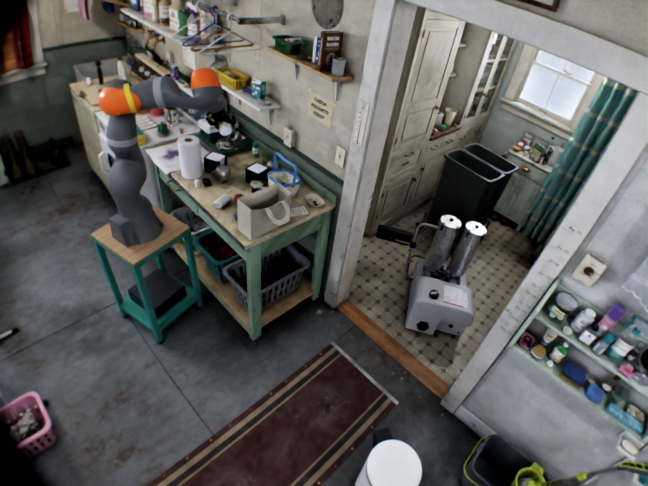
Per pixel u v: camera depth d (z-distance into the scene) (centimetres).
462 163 338.5
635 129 111.6
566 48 115.5
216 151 239.7
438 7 137.7
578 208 133.7
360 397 228.5
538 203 338.3
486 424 217.2
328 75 172.7
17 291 225.4
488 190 310.3
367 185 214.6
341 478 190.5
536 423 190.4
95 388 194.8
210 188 214.1
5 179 291.2
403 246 349.8
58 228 276.9
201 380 215.1
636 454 149.7
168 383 208.7
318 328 261.5
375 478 156.6
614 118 261.7
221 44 238.5
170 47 292.5
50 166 331.6
